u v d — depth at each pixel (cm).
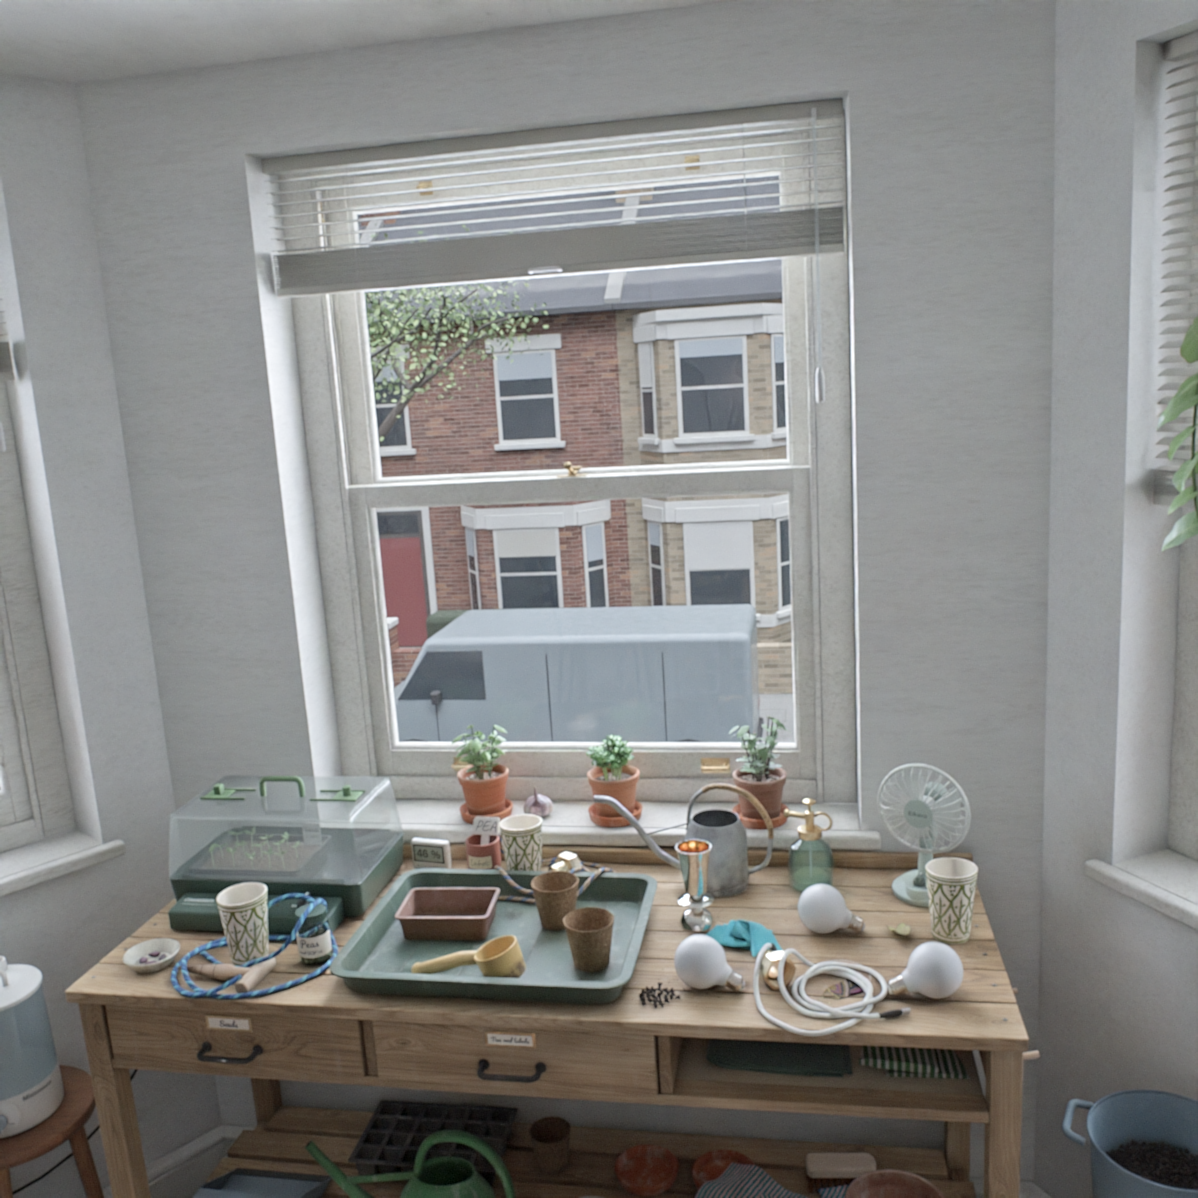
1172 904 173.0
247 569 219.8
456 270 205.5
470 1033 167.8
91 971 183.8
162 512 220.6
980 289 185.5
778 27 182.9
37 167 202.6
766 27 183.2
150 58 194.0
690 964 164.9
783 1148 216.7
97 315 213.1
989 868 205.2
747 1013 160.9
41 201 203.7
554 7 181.4
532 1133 215.4
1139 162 166.1
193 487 218.3
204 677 226.4
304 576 224.2
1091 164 172.8
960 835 186.6
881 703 202.6
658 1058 171.3
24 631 220.6
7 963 211.3
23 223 201.8
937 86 180.4
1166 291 169.2
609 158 196.6
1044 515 190.9
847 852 206.1
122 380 216.5
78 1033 222.7
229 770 229.8
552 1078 166.8
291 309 221.0
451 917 184.9
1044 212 181.3
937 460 192.3
